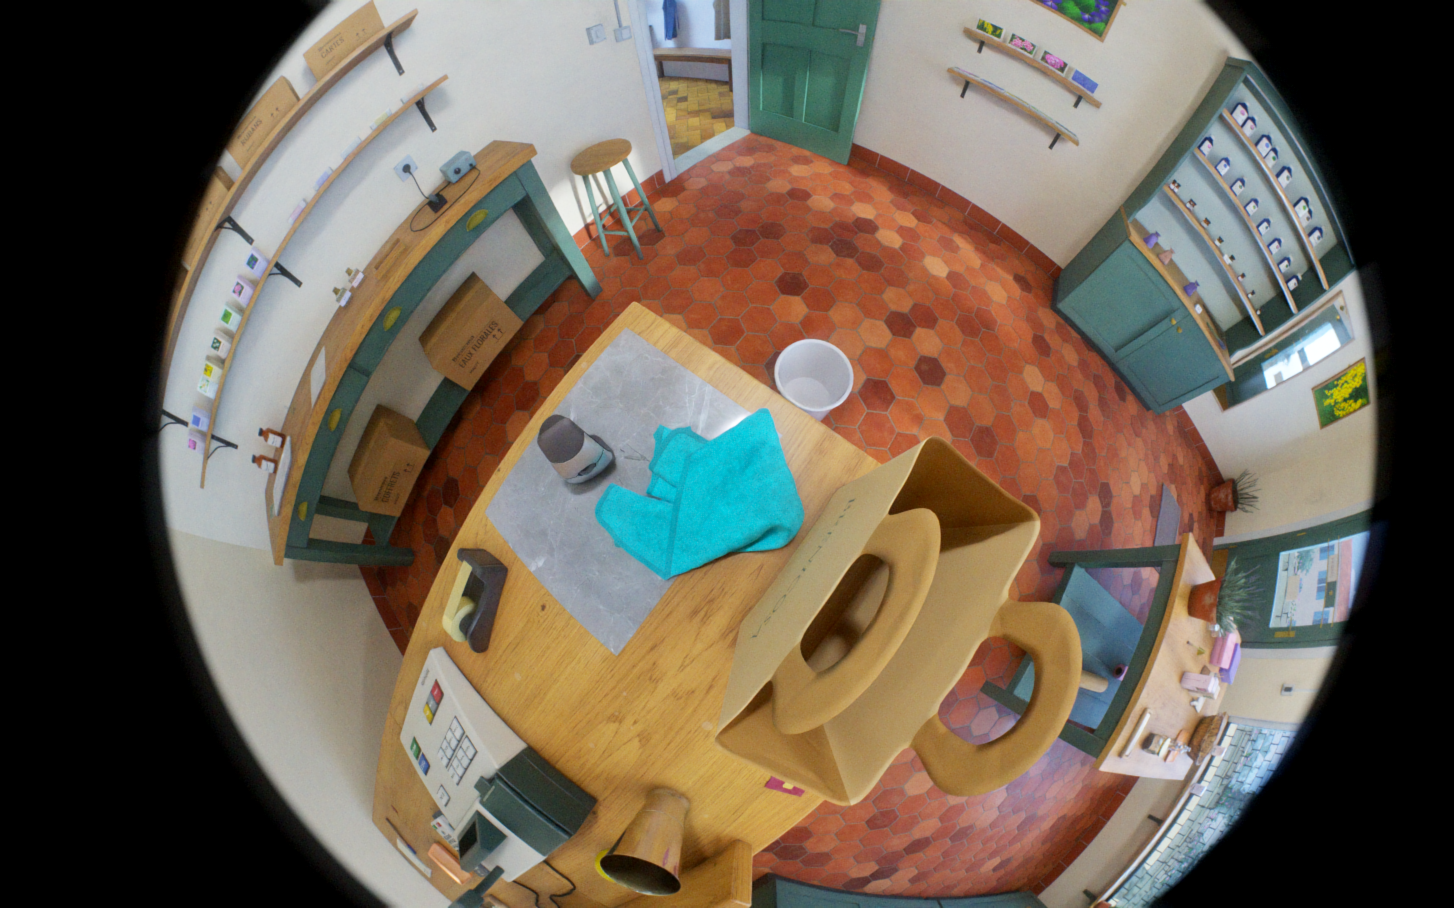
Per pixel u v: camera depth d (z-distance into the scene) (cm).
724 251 166.5
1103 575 117.3
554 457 33.0
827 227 174.2
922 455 20.4
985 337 155.4
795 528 37.1
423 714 22.3
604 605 35.3
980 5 56.2
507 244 124.0
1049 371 151.4
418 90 31.6
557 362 146.2
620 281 160.6
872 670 7.0
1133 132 58.7
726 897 13.3
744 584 36.8
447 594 33.5
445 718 22.4
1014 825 69.3
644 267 163.1
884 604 9.3
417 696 23.7
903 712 15.0
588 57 80.9
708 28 194.8
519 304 133.7
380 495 86.6
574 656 33.0
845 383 121.9
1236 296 56.6
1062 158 106.0
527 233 130.5
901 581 9.4
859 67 122.3
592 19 63.6
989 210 171.4
